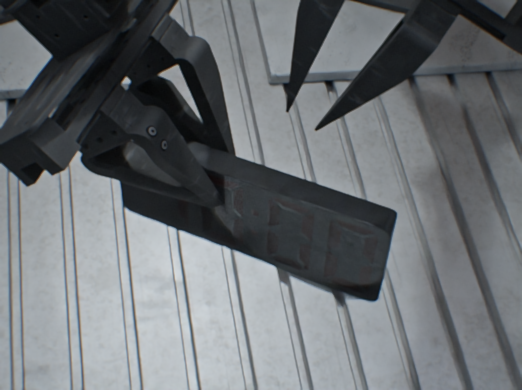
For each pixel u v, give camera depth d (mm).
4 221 705
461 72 874
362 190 780
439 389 676
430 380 679
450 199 798
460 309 720
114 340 661
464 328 710
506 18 400
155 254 708
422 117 850
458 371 700
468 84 869
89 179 740
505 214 787
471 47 879
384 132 832
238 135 790
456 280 735
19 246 707
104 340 660
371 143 807
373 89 393
